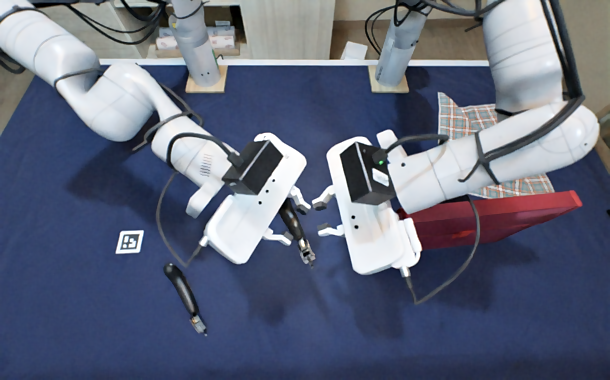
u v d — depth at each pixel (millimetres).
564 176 807
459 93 943
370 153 324
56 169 772
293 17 1672
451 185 337
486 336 617
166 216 720
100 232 697
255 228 405
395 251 355
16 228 696
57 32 348
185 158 375
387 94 932
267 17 1661
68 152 798
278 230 712
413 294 345
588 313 644
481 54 2209
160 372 571
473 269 681
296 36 1782
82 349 585
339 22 2247
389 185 317
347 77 962
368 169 307
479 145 315
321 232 428
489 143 312
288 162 452
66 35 353
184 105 397
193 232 704
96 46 1748
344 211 407
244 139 835
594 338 621
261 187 334
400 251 352
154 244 687
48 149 800
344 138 846
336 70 976
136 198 740
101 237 691
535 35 285
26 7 343
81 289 637
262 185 335
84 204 729
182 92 911
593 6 1805
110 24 1633
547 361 599
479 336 616
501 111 339
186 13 698
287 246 694
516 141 286
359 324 621
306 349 596
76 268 657
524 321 633
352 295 647
